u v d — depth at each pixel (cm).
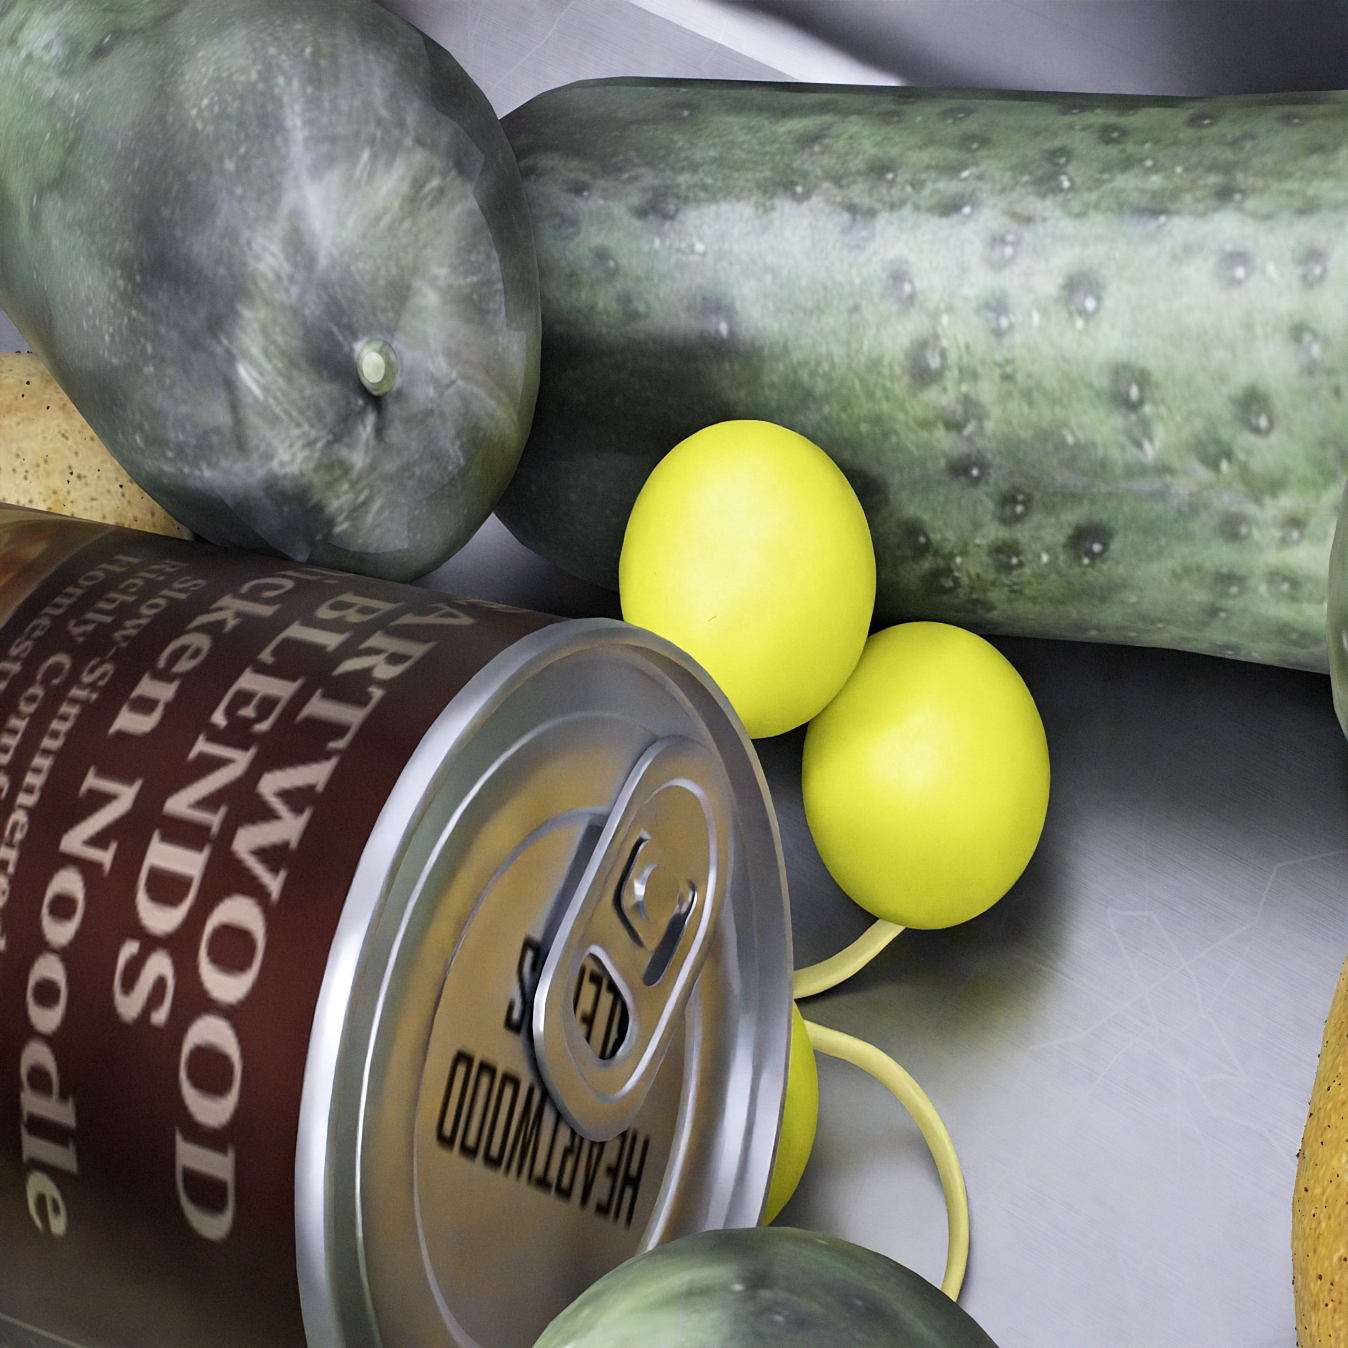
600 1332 29.3
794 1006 40.8
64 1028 34.2
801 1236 30.2
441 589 46.7
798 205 41.4
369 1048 32.9
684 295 41.8
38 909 34.6
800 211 41.4
